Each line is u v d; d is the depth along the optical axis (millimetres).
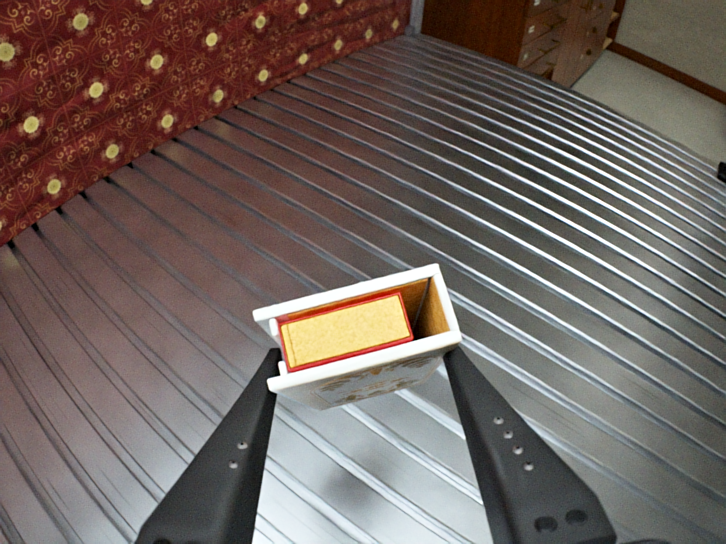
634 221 569
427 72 819
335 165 604
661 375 409
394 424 375
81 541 289
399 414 381
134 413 366
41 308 430
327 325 152
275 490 333
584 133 713
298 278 486
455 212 564
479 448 115
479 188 587
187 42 571
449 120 700
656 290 485
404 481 343
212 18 579
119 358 400
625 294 479
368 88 759
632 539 315
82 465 329
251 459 118
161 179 575
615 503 326
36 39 402
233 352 413
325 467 348
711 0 2782
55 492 310
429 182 589
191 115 648
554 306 463
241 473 110
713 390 404
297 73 778
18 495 303
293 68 763
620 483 347
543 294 474
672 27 3073
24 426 344
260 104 710
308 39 751
